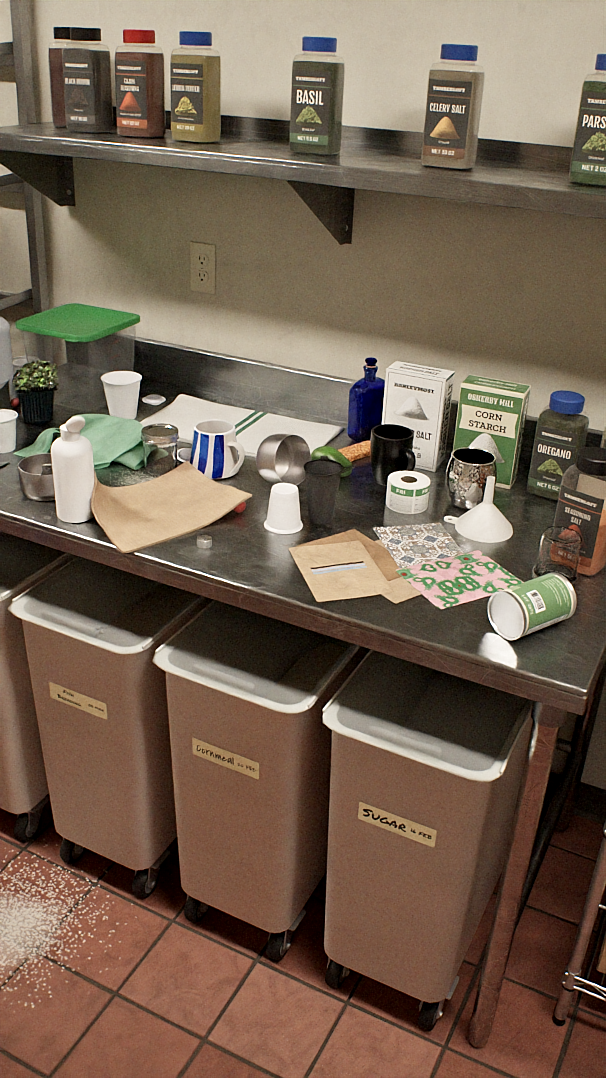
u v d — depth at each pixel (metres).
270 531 1.719
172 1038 1.818
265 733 1.666
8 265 2.517
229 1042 1.815
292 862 1.822
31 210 2.348
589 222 1.818
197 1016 1.861
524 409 1.864
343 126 1.956
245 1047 1.807
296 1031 1.842
